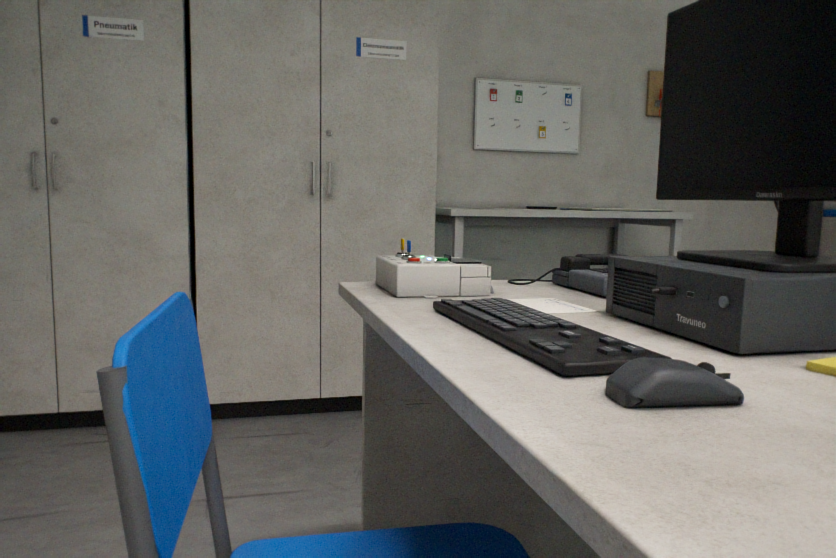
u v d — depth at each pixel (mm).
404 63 2798
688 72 1106
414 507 1491
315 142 2747
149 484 543
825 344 811
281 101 2693
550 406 584
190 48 2606
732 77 1008
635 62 3660
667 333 925
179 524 626
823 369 715
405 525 1491
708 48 1058
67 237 2559
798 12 887
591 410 575
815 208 928
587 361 684
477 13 3406
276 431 2706
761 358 783
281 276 2781
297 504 2066
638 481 429
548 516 1580
